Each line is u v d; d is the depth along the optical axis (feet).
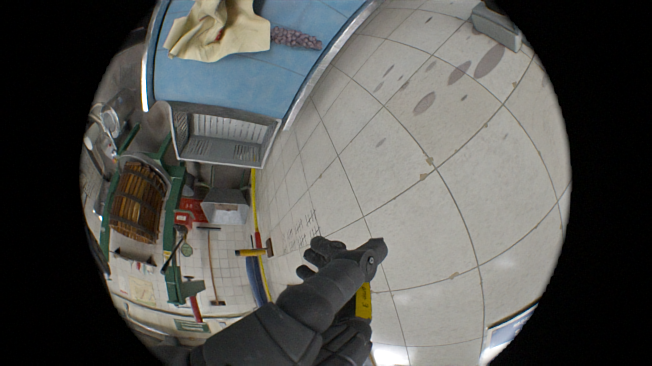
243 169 5.643
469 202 0.372
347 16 0.568
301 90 1.052
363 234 0.817
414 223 0.575
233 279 4.922
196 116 1.893
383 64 0.739
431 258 0.466
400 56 0.619
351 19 0.573
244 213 5.469
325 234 1.117
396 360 0.310
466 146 0.390
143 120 1.580
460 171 0.416
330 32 0.689
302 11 0.489
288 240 1.725
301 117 1.729
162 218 3.907
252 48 0.547
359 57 0.932
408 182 0.626
